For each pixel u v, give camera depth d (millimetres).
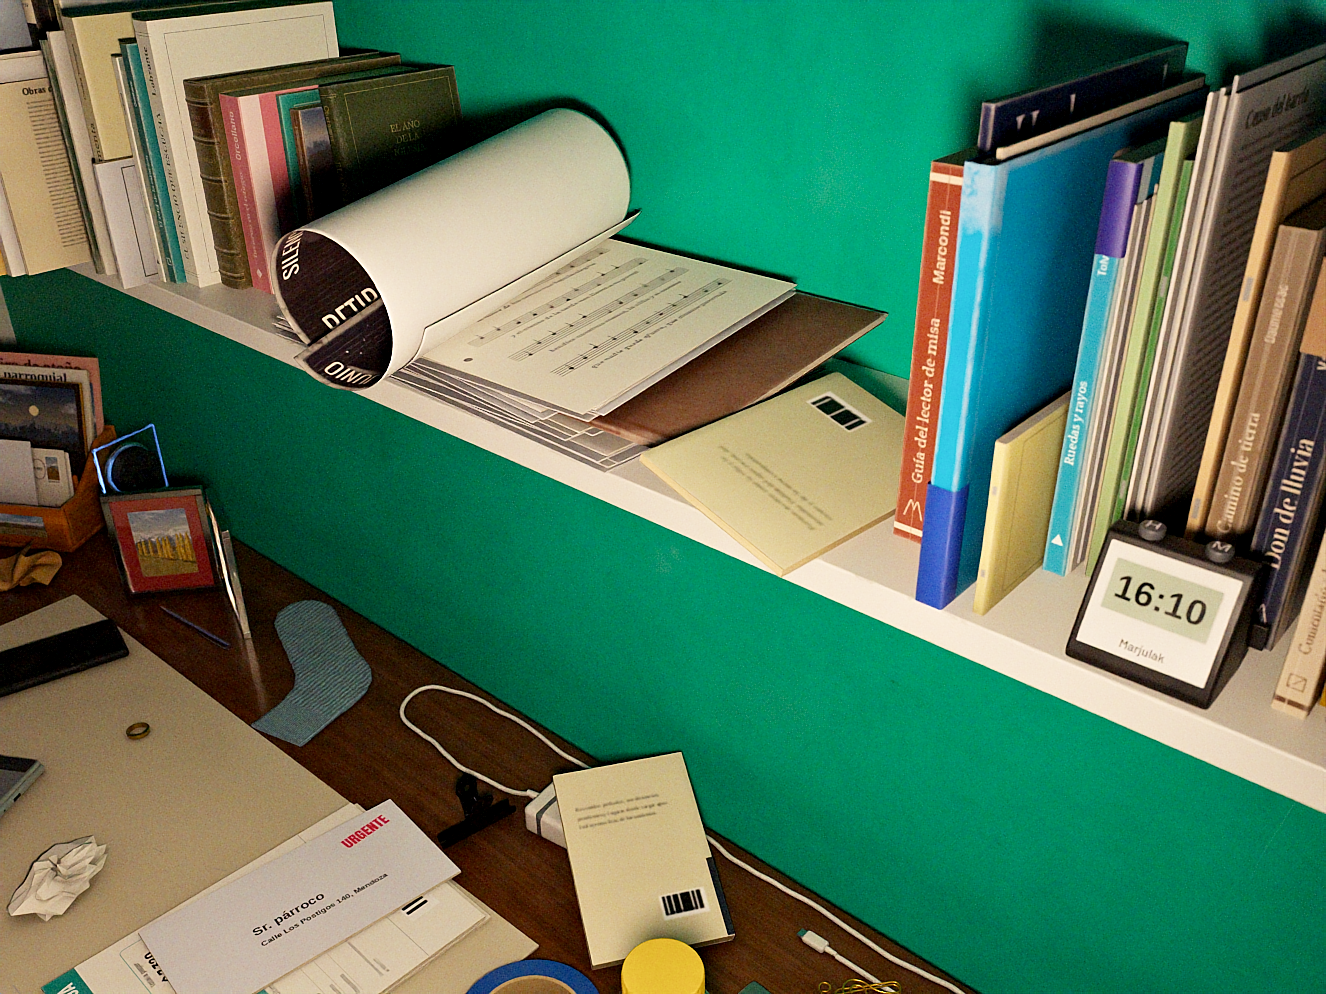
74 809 1125
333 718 1238
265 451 1476
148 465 1555
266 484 1508
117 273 1026
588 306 796
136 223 970
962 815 915
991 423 533
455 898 1017
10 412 1602
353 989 938
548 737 1213
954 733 890
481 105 982
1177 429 547
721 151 835
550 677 1232
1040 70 666
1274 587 516
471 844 1084
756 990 927
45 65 935
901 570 589
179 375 1560
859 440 673
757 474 633
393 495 1308
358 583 1440
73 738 1215
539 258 783
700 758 1111
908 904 994
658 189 887
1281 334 485
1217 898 789
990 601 555
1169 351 522
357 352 752
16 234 1000
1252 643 521
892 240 769
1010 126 489
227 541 1308
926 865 962
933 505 538
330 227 682
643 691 1132
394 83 943
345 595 1475
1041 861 879
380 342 765
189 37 910
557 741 1208
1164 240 500
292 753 1196
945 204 531
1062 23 648
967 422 514
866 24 726
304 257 743
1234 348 496
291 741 1208
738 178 834
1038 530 573
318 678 1297
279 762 1180
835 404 697
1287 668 483
